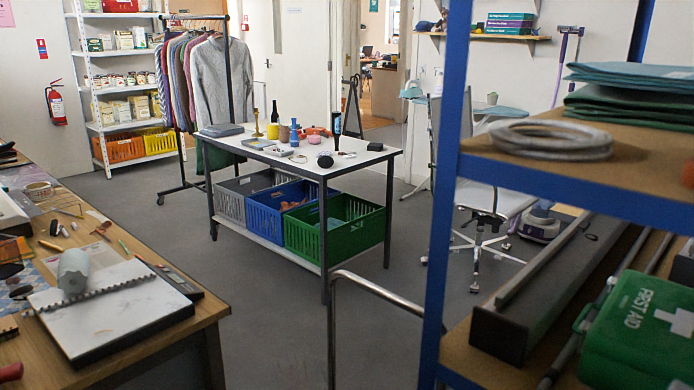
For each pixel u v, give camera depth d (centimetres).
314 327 241.9
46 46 422.5
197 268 297.1
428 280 71.9
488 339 76.3
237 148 272.0
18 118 420.9
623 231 122.5
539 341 80.4
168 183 446.8
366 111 792.9
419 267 300.8
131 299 107.7
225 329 239.5
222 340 231.3
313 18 467.7
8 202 150.4
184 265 300.5
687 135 72.7
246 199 294.3
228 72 313.6
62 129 450.6
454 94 60.2
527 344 73.3
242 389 200.9
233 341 230.7
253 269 296.7
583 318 80.4
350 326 242.9
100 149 458.7
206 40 304.4
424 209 391.5
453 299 266.9
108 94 473.9
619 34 297.7
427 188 436.7
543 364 75.0
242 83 330.8
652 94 93.0
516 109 340.0
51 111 431.6
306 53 487.5
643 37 126.0
